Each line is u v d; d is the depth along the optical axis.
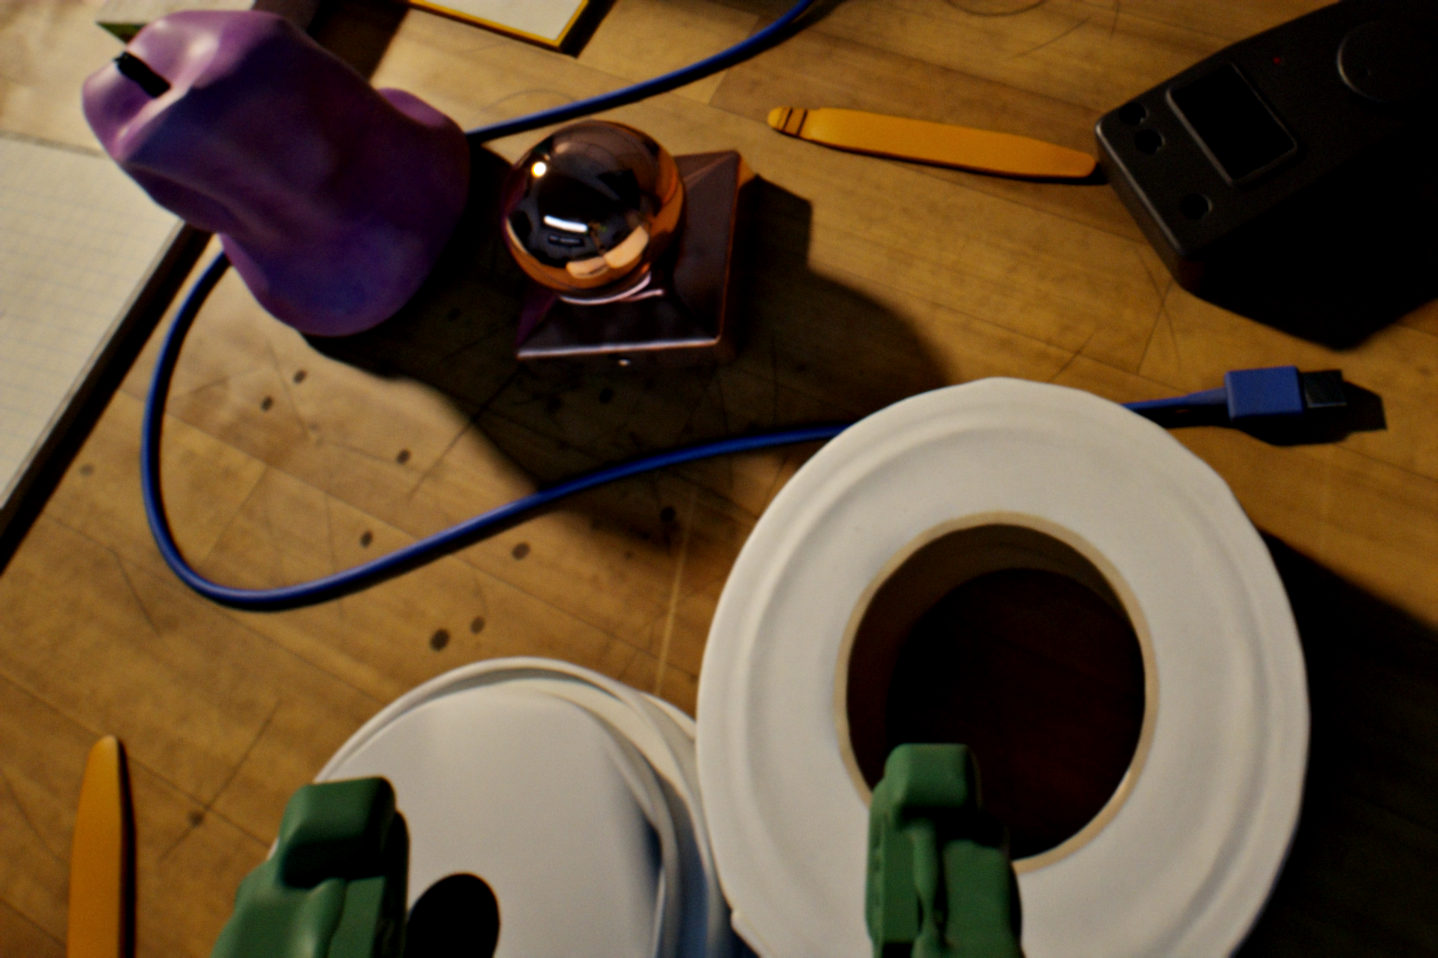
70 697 0.428
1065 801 0.367
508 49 0.554
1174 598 0.343
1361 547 0.392
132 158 0.406
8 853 0.404
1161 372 0.431
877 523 0.365
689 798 0.339
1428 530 0.392
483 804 0.339
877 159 0.495
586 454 0.447
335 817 0.198
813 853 0.323
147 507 0.458
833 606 0.355
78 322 0.501
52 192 0.539
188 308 0.503
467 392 0.467
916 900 0.196
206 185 0.417
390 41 0.567
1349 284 0.438
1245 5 0.507
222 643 0.430
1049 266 0.459
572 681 0.363
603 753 0.341
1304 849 0.352
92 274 0.512
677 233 0.438
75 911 0.388
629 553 0.426
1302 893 0.347
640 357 0.451
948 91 0.507
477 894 0.334
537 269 0.420
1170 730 0.326
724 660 0.351
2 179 0.547
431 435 0.460
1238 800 0.315
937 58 0.516
